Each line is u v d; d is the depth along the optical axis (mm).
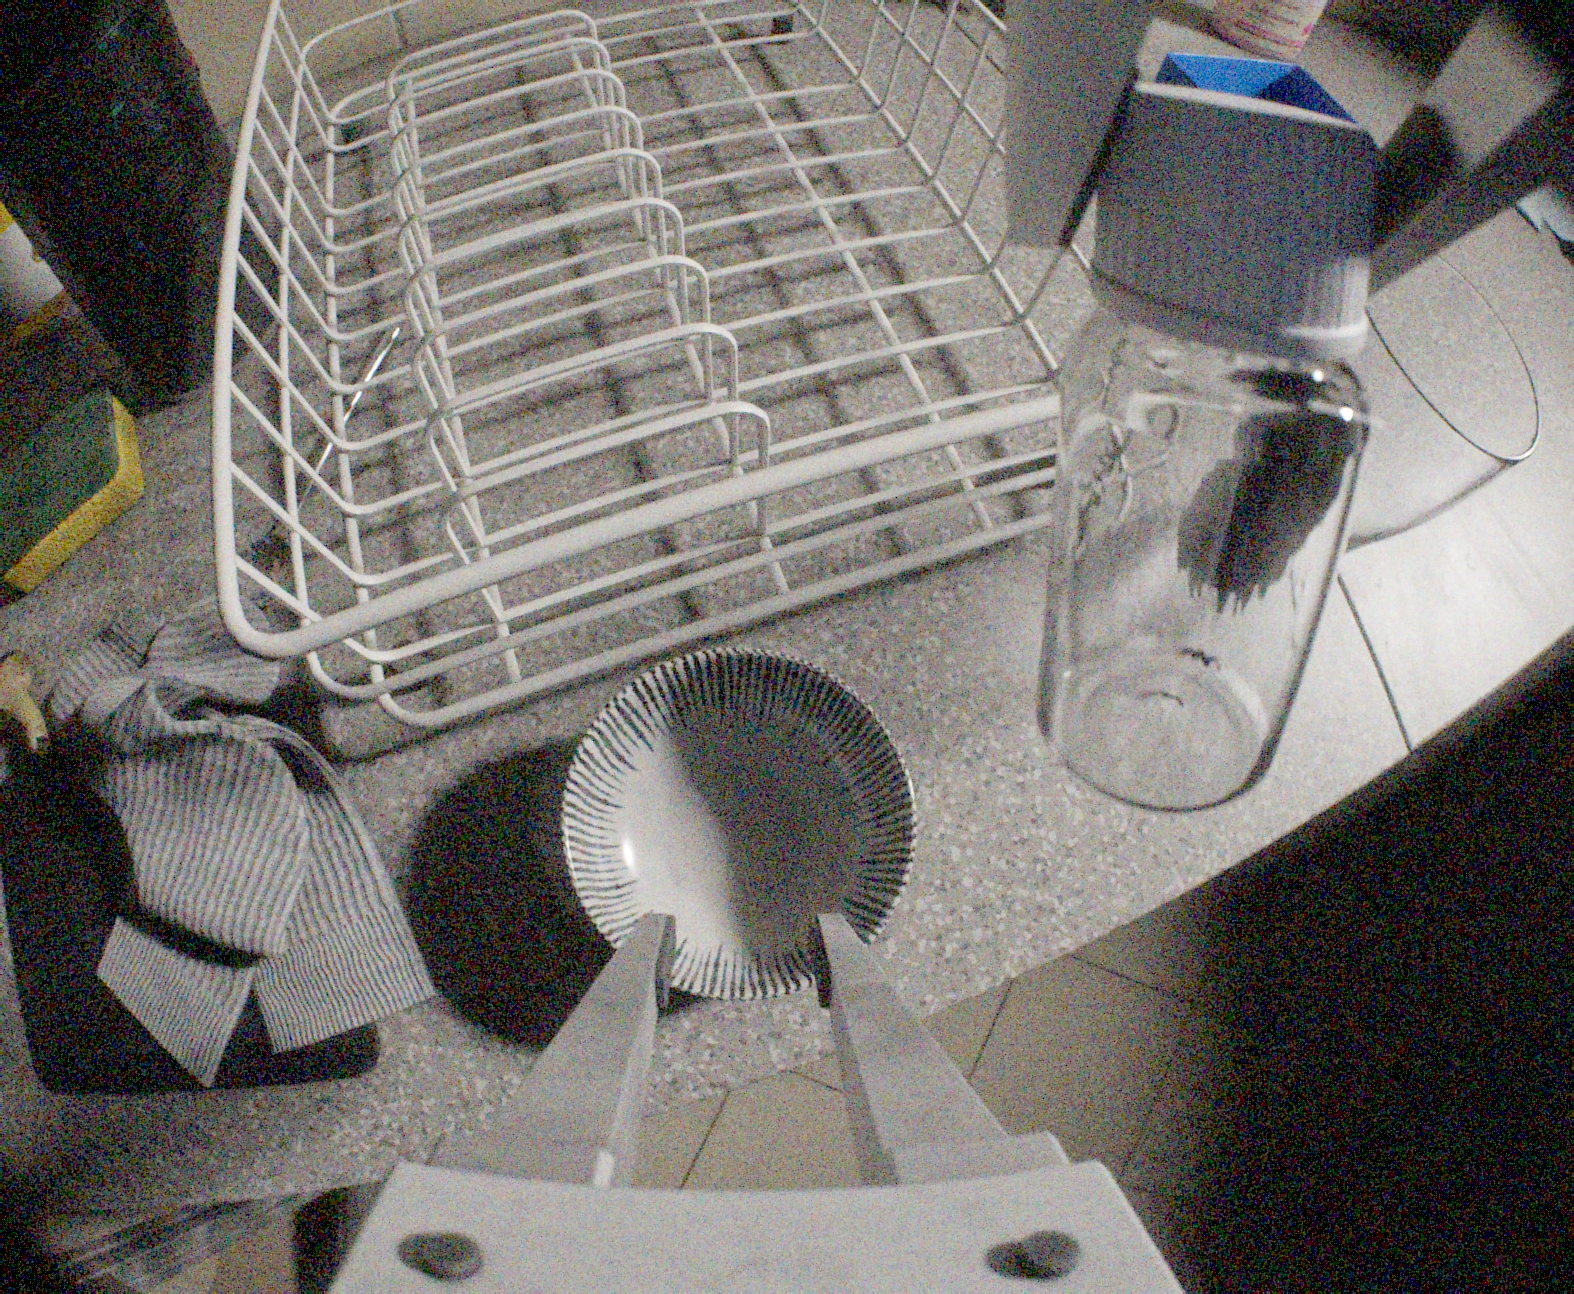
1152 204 69
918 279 374
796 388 350
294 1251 929
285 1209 655
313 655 226
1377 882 1242
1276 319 69
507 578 188
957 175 400
